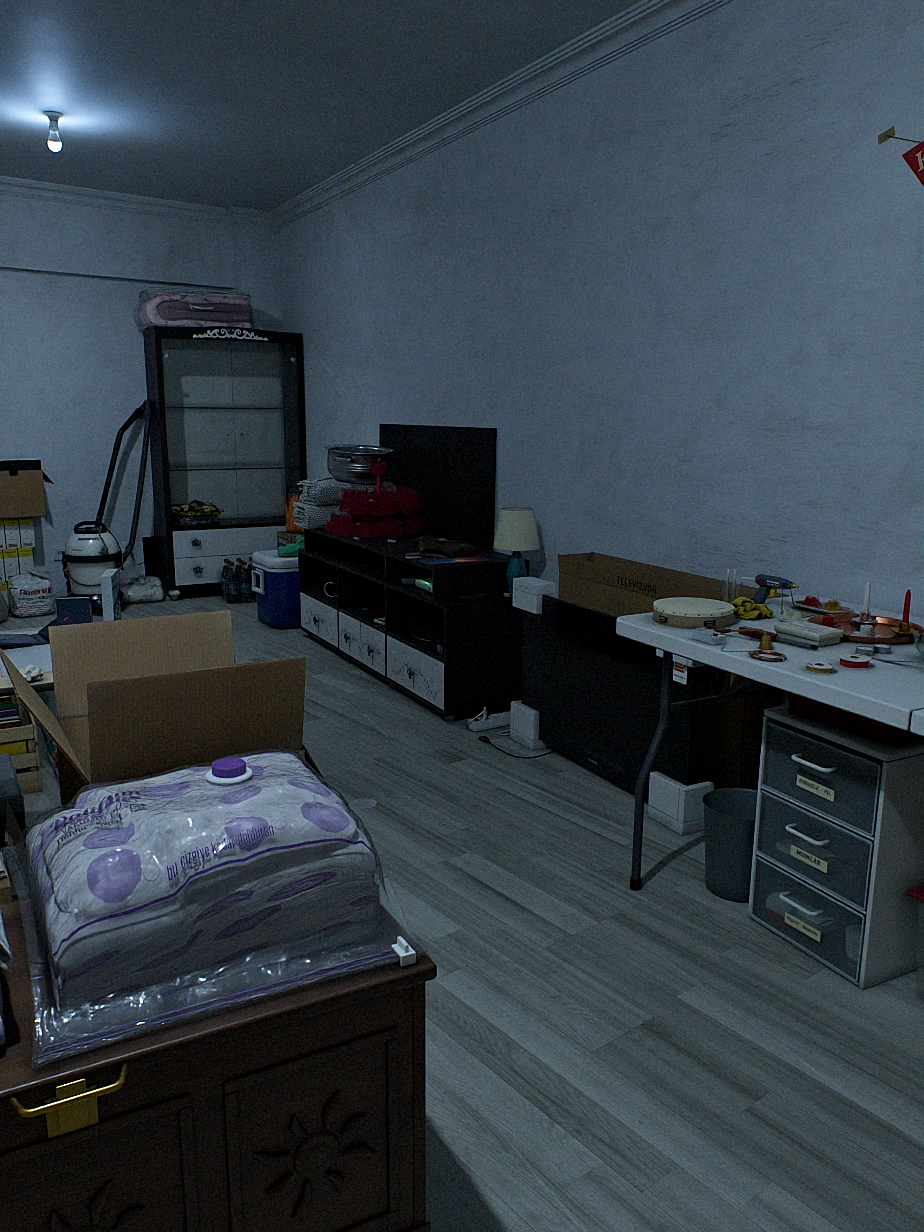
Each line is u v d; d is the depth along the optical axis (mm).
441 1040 1974
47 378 6107
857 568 2739
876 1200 1582
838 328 2718
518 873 2689
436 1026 2019
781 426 2934
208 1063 1192
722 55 2999
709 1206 1567
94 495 6415
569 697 3458
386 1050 1319
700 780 3160
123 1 3183
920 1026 2032
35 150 5045
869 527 2690
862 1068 1900
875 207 2577
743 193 2978
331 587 5445
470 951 2299
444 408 4837
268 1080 1238
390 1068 1320
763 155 2894
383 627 4458
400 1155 1366
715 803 2659
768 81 2851
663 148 3270
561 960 2265
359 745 3701
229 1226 1252
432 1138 1708
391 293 5248
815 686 1932
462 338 4608
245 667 1611
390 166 5061
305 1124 1278
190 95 4136
